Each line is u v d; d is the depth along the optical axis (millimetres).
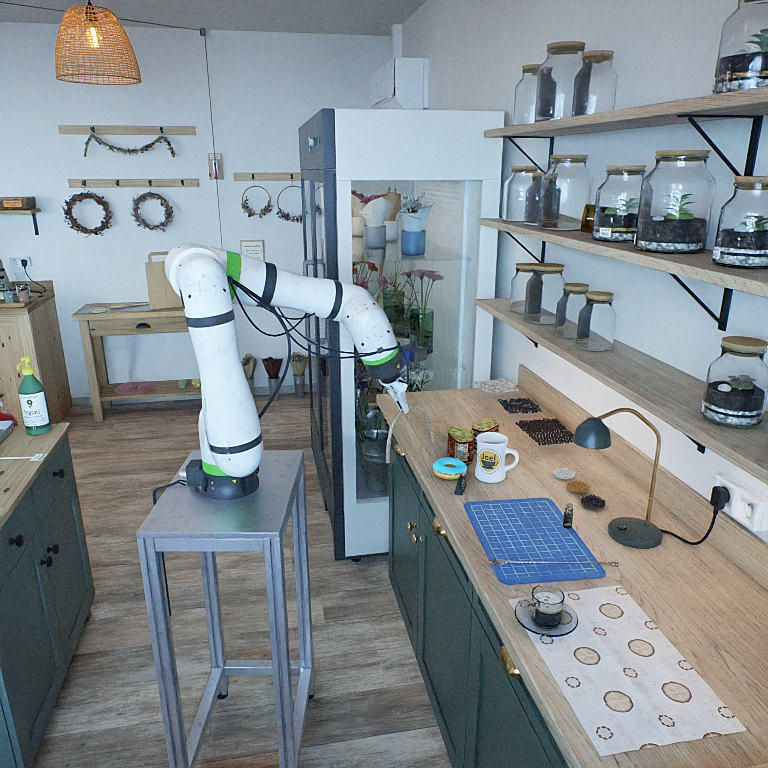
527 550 1498
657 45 1634
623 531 1546
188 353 5088
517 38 2469
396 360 1682
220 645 2194
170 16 4027
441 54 3440
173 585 2889
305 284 1650
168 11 3897
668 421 1339
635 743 999
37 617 2048
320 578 2938
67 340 4885
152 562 1578
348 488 2874
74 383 4996
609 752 984
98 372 4912
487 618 1502
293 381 5324
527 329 2026
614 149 1858
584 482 1826
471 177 2538
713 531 1513
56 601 2207
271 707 2237
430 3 3581
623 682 1115
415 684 2336
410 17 4028
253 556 3104
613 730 1021
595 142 1958
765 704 1072
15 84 4302
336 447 2802
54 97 4368
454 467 1881
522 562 1444
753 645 1204
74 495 2482
